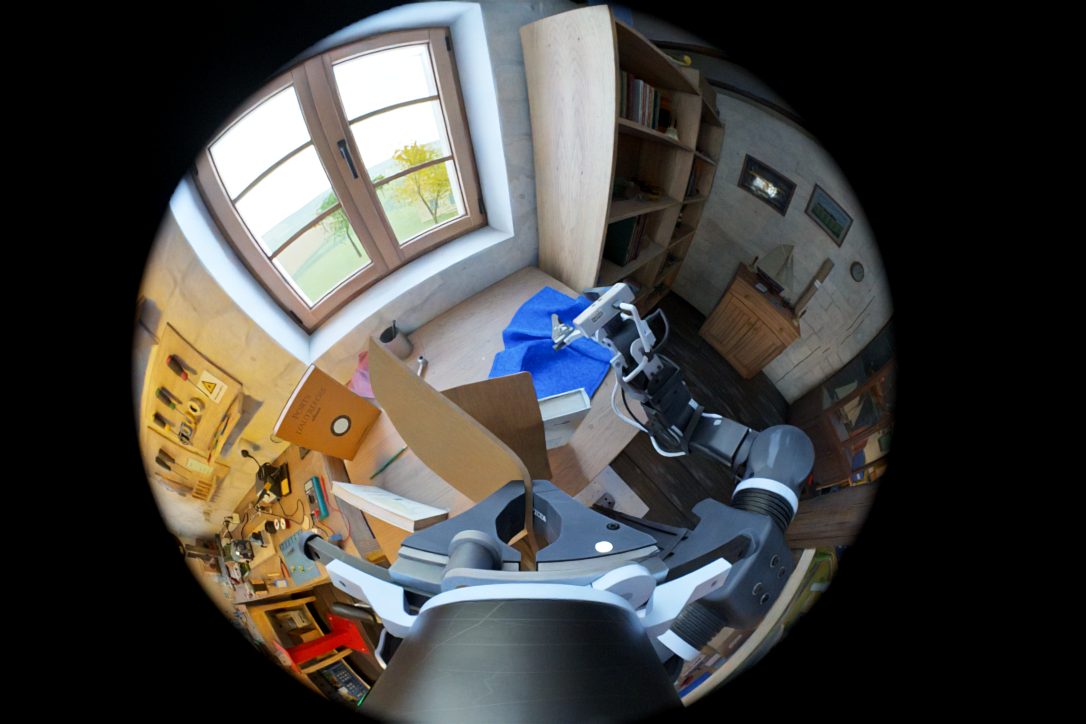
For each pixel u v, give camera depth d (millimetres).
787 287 698
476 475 163
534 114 348
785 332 749
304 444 345
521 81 247
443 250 748
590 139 328
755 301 904
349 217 446
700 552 116
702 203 957
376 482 474
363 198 426
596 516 74
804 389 833
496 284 821
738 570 57
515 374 234
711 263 1330
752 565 50
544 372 596
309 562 333
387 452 518
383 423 565
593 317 262
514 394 237
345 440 471
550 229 703
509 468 131
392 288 657
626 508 677
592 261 655
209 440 219
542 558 51
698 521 865
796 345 836
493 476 151
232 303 219
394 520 293
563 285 783
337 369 617
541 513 98
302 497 473
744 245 940
